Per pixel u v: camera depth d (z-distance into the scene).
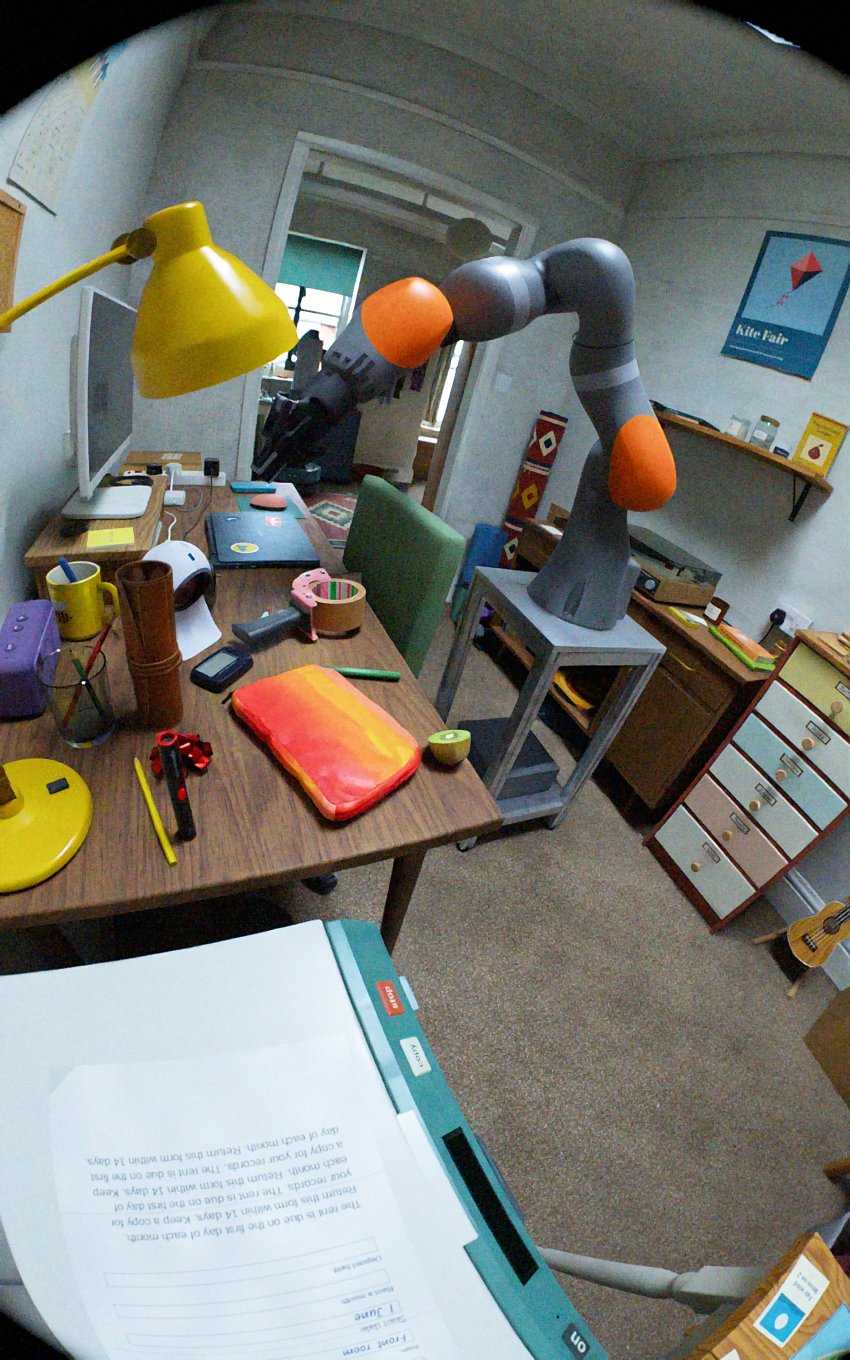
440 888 1.255
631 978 1.156
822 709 1.003
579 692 1.941
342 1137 0.225
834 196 0.743
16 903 0.287
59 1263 0.097
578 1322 0.157
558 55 0.706
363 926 0.376
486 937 1.169
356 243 3.135
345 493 4.123
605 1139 0.797
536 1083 0.887
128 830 0.382
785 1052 1.016
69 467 0.838
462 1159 0.243
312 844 0.437
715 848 1.315
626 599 1.125
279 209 1.088
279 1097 0.234
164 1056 0.229
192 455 1.497
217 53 0.484
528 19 0.503
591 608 1.026
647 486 0.831
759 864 1.182
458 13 0.505
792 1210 0.632
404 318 0.511
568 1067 0.929
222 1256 0.145
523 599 1.075
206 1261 0.139
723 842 1.289
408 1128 0.240
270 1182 0.191
